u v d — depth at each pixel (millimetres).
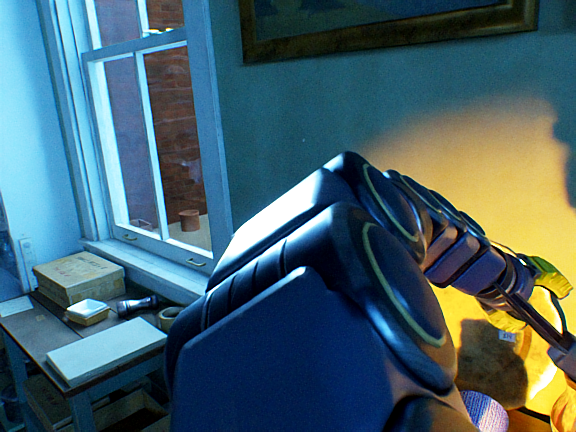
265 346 93
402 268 107
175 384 107
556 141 711
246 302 108
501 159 775
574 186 707
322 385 79
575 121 687
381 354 86
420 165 884
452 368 105
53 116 2137
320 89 1014
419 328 100
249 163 1245
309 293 94
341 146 1009
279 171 1168
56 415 1670
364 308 92
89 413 1340
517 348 799
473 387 842
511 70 733
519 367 788
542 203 745
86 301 1703
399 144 906
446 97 818
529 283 410
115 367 1351
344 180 148
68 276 1781
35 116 2085
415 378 93
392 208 152
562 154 709
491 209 807
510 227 790
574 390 666
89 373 1304
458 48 784
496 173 786
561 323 767
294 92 1071
